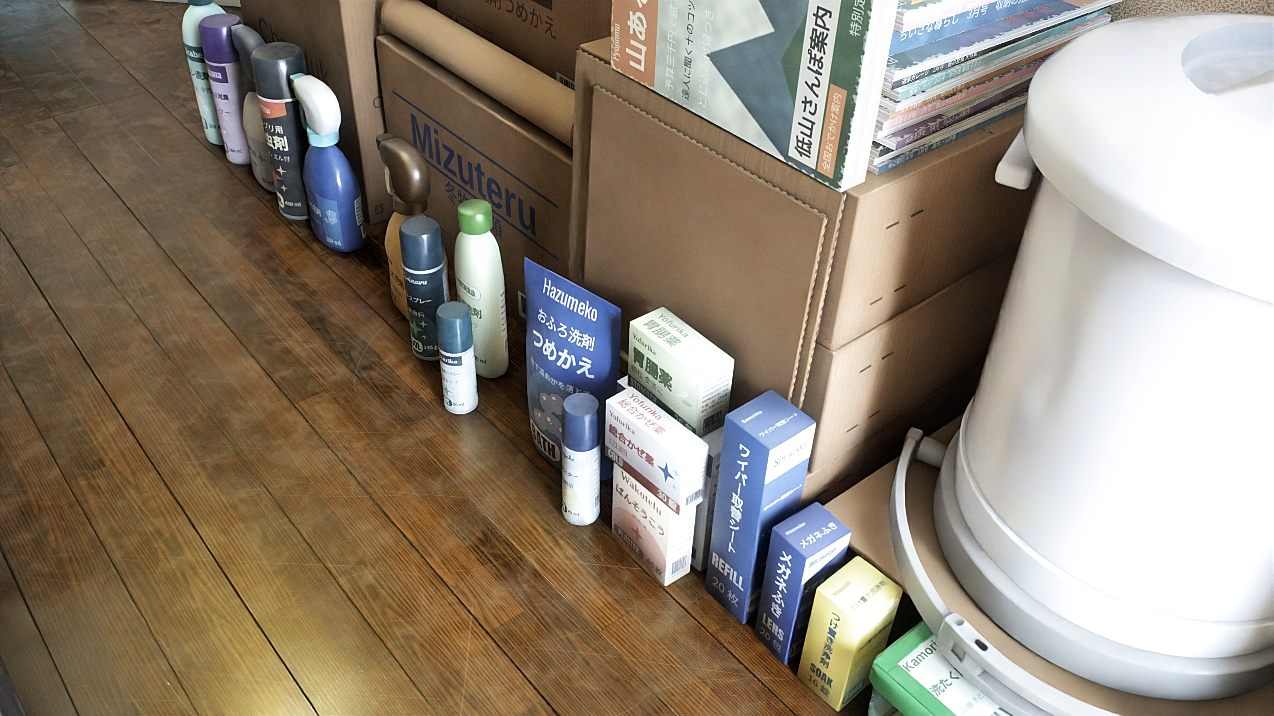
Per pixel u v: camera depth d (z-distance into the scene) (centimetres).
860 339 83.7
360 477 105.3
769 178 79.0
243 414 111.8
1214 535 65.7
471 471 106.5
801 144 74.9
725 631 92.5
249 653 88.8
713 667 89.5
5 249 134.1
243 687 86.3
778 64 73.6
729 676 88.9
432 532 100.1
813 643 85.1
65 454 106.1
